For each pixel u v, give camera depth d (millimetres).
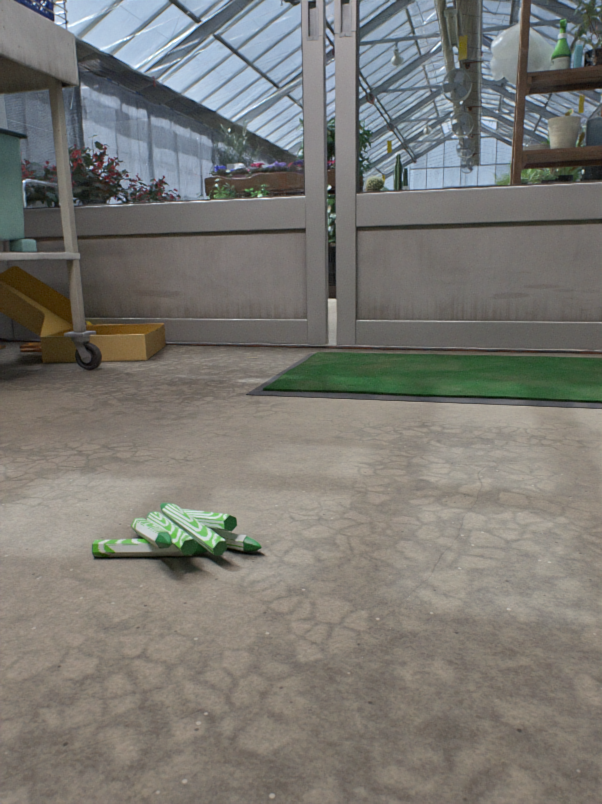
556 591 551
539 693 424
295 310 2046
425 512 725
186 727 400
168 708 417
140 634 500
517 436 1017
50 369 1739
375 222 1901
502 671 447
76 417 1198
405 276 1925
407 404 1250
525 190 1769
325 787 352
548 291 1824
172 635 498
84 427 1125
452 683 436
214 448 986
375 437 1028
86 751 382
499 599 540
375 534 671
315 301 2005
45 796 350
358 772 362
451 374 1493
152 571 600
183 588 568
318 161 1903
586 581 567
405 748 379
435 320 1931
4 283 2080
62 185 1606
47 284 2279
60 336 1836
